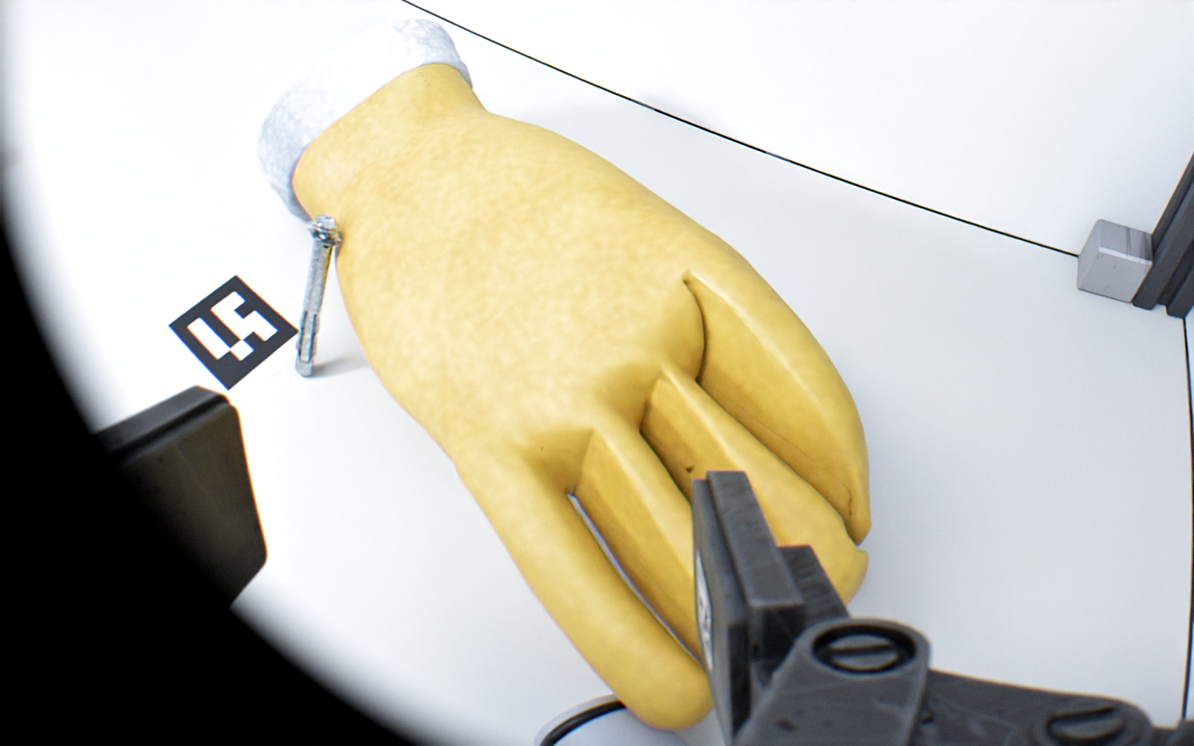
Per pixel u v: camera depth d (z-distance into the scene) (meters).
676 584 0.133
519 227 0.197
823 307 0.301
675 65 0.397
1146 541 0.205
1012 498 0.223
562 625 0.117
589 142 0.368
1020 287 0.336
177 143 0.260
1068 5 0.330
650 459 0.151
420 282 0.182
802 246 0.335
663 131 0.393
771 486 0.151
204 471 0.058
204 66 0.317
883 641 0.051
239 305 0.203
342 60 0.254
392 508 0.162
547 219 0.200
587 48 0.411
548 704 0.120
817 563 0.075
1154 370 0.293
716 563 0.064
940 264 0.342
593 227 0.198
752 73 0.385
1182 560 0.196
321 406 0.184
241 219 0.241
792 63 0.377
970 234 0.368
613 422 0.156
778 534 0.144
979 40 0.347
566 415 0.155
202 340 0.181
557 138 0.232
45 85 0.240
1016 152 0.358
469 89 0.263
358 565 0.138
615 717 0.105
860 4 0.358
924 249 0.350
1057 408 0.267
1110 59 0.332
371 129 0.228
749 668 0.053
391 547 0.149
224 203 0.243
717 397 0.183
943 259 0.346
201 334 0.183
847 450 0.163
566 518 0.137
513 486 0.140
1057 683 0.150
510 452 0.147
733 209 0.348
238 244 0.228
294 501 0.147
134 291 0.180
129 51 0.299
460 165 0.215
